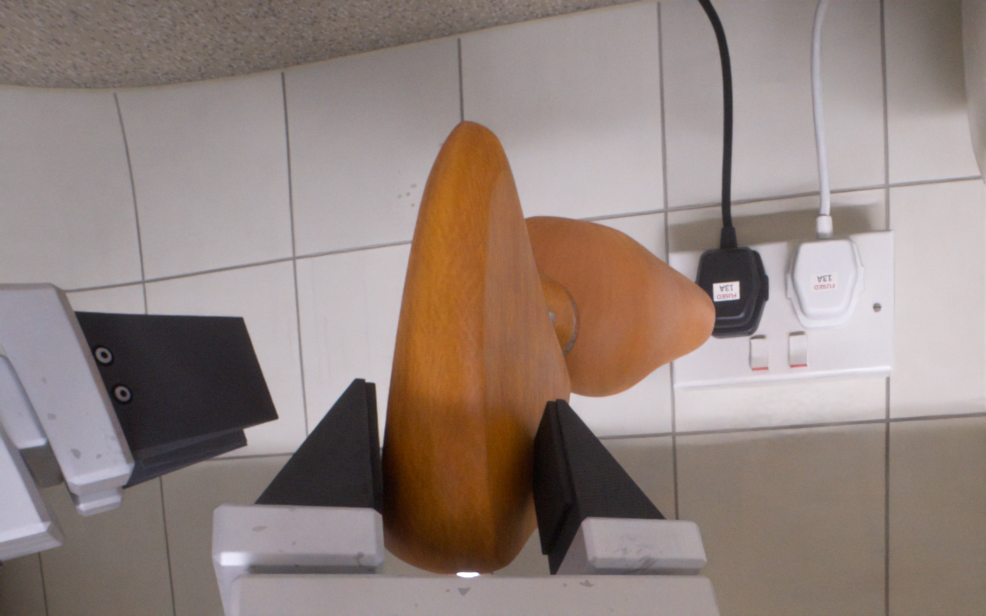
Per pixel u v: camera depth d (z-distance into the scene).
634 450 0.576
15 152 0.651
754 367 0.514
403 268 0.595
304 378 0.624
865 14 0.505
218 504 0.656
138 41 0.566
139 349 0.158
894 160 0.514
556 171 0.561
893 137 0.513
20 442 0.145
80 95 0.632
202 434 0.168
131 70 0.597
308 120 0.595
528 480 0.190
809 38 0.515
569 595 0.145
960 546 0.538
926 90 0.504
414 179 0.584
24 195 0.656
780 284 0.509
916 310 0.524
